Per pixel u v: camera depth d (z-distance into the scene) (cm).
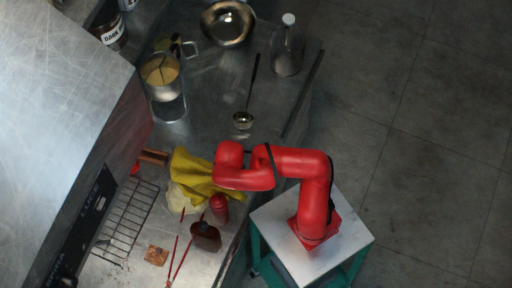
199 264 212.9
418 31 353.5
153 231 216.8
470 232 311.9
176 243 213.5
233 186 173.0
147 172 224.4
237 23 245.5
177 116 231.8
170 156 226.6
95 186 95.3
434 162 325.1
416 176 322.2
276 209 226.4
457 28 355.0
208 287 210.2
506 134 331.4
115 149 98.8
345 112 334.5
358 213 315.1
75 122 88.7
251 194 221.9
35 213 84.5
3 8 82.5
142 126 106.5
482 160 325.9
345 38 350.8
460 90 340.4
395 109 335.5
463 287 302.0
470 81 342.5
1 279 81.0
